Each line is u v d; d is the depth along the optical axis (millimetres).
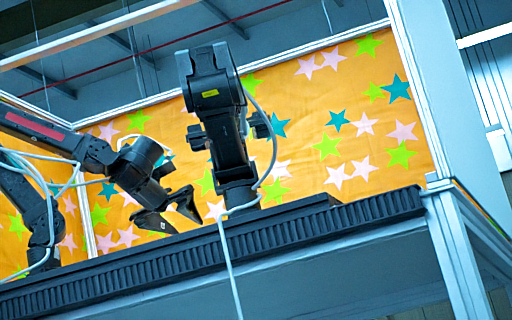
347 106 2672
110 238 2834
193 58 1620
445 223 1577
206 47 1622
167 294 1711
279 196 2678
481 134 2357
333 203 1675
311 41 14603
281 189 2681
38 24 12636
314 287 2176
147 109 2898
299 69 2752
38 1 12711
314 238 1602
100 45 14690
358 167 2617
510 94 13282
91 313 1754
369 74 2672
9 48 12793
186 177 2795
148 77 15525
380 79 2657
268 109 2755
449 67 2152
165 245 1739
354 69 2692
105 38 14085
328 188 2632
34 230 1870
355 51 2704
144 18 2414
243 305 2222
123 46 14436
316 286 2169
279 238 1618
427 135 1603
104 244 2836
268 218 1687
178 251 1677
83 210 2872
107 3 12176
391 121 2616
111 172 2002
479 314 1512
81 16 12344
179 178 2802
